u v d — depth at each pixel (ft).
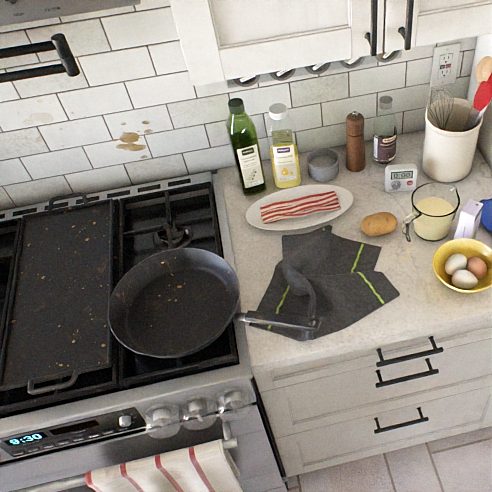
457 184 4.930
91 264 4.412
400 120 5.252
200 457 4.102
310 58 3.324
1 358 3.886
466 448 6.490
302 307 4.185
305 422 5.088
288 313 4.158
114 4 2.346
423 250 4.488
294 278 4.122
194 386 3.820
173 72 4.392
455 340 4.556
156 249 4.711
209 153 5.037
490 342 4.725
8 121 4.378
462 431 6.202
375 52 3.233
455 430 6.128
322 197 4.827
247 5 3.031
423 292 4.236
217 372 3.877
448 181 4.923
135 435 4.086
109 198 4.934
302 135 5.123
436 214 4.437
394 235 4.600
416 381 5.031
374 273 4.307
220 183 5.050
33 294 4.255
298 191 4.901
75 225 4.682
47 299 4.219
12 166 4.684
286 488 5.933
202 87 4.533
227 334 4.163
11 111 4.322
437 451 6.490
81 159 4.784
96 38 4.052
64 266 4.412
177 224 4.685
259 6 3.050
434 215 4.432
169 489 4.436
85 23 3.957
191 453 4.086
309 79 4.704
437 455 6.455
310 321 3.717
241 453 4.758
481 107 4.357
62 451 4.037
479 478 6.277
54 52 4.059
